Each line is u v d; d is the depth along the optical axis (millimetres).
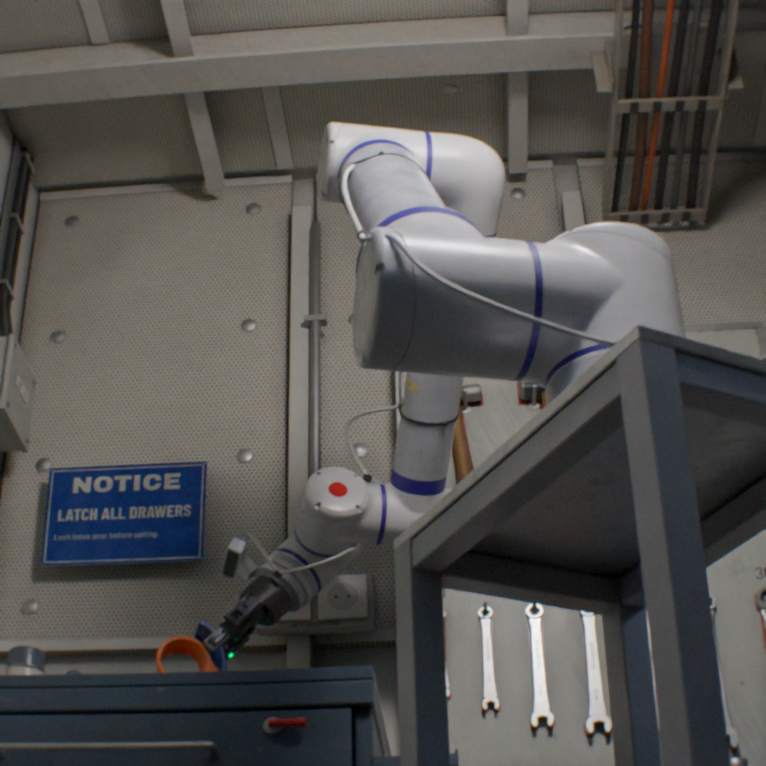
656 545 1214
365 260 1633
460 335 1567
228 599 2665
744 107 3013
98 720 2027
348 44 2778
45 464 2841
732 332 2817
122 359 2969
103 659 2646
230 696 2034
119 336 3001
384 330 1555
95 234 3153
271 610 2358
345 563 2461
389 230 1597
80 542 2700
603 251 1622
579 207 3051
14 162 3017
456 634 2519
